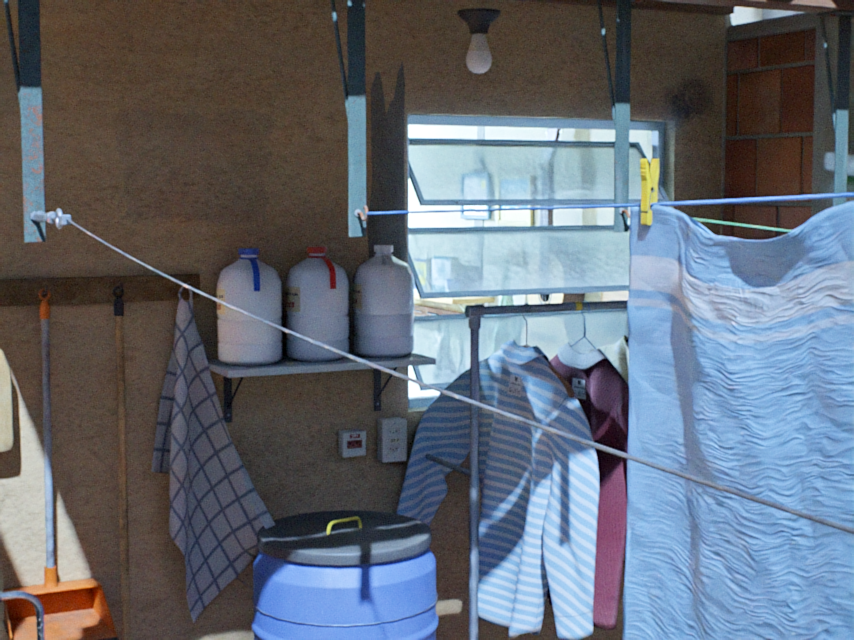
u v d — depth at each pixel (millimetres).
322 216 3597
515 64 3810
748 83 4033
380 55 3629
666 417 1526
